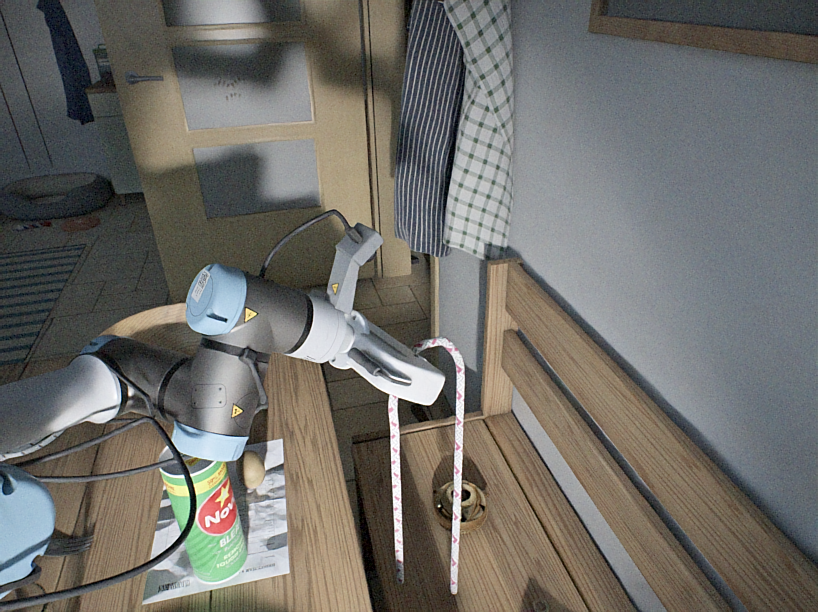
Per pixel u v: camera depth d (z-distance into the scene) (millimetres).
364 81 2674
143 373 507
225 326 483
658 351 805
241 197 2641
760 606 617
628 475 928
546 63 995
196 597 668
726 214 648
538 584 985
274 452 870
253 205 2672
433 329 2005
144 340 1020
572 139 947
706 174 668
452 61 1387
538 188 1093
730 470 700
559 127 983
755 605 624
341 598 663
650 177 767
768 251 599
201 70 2355
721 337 683
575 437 986
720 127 638
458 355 722
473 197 1248
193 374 492
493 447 1273
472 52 1045
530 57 1049
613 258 880
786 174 565
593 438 952
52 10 3654
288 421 931
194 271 2735
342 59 2457
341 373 2292
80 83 3982
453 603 958
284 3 2317
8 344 2524
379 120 2619
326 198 2729
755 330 631
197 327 482
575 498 1130
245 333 490
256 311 493
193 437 476
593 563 1017
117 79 2281
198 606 658
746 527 621
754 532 610
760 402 639
